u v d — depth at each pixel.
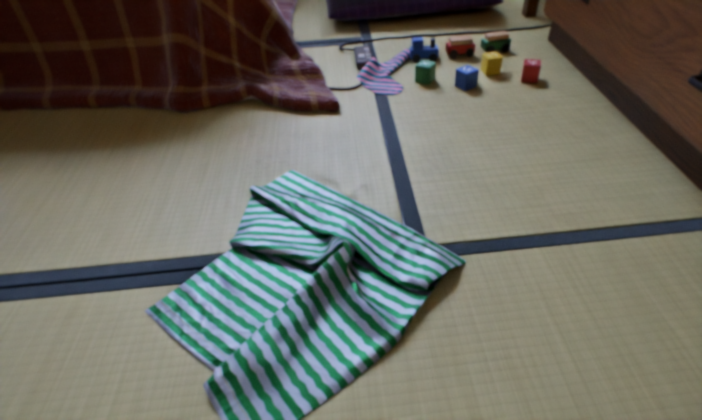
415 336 0.566
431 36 1.281
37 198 0.793
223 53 1.044
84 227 0.734
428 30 1.315
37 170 0.855
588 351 0.543
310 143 0.895
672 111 0.750
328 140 0.901
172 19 0.950
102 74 1.036
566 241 0.678
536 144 0.869
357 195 0.772
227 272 0.651
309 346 0.557
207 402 0.511
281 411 0.499
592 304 0.593
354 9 1.316
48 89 1.029
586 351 0.543
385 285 0.624
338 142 0.895
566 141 0.873
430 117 0.954
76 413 0.506
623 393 0.504
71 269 0.667
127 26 0.987
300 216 0.722
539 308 0.591
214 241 0.701
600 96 0.998
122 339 0.576
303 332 0.564
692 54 0.699
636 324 0.569
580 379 0.518
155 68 1.018
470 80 1.021
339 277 0.614
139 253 0.687
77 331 0.587
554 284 0.619
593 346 0.548
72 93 1.019
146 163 0.863
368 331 0.567
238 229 0.716
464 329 0.572
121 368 0.546
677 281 0.616
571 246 0.670
